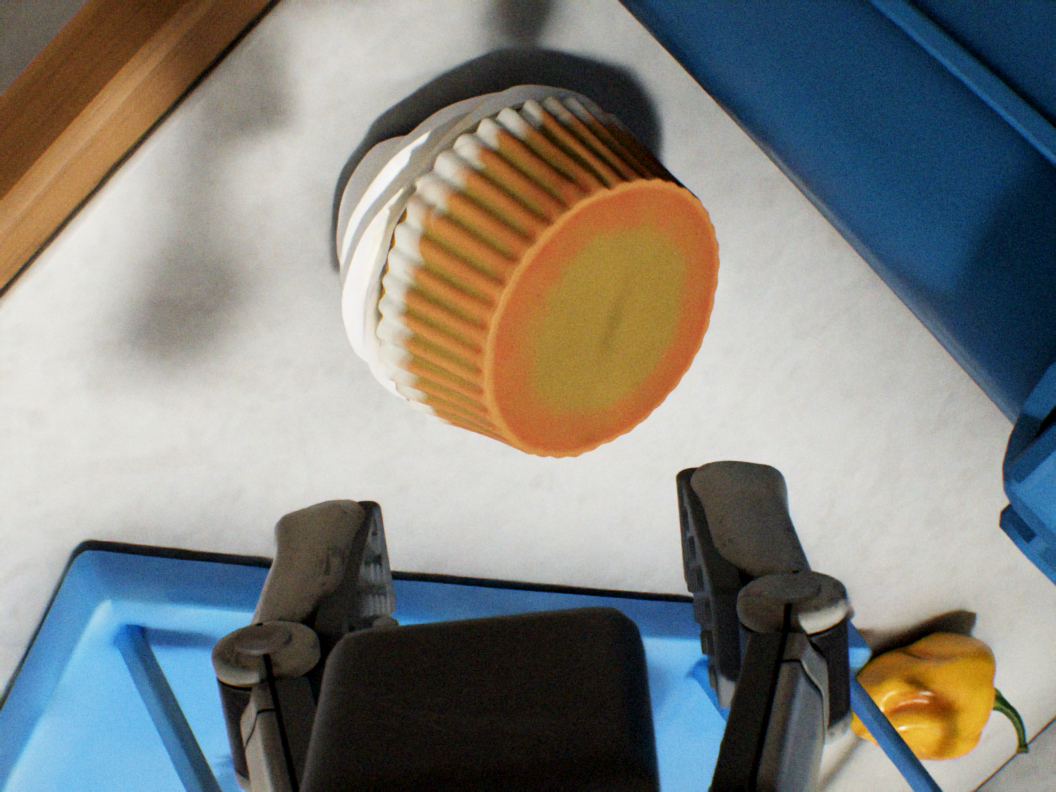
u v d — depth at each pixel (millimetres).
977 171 275
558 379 344
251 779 188
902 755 515
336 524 232
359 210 349
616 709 124
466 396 340
